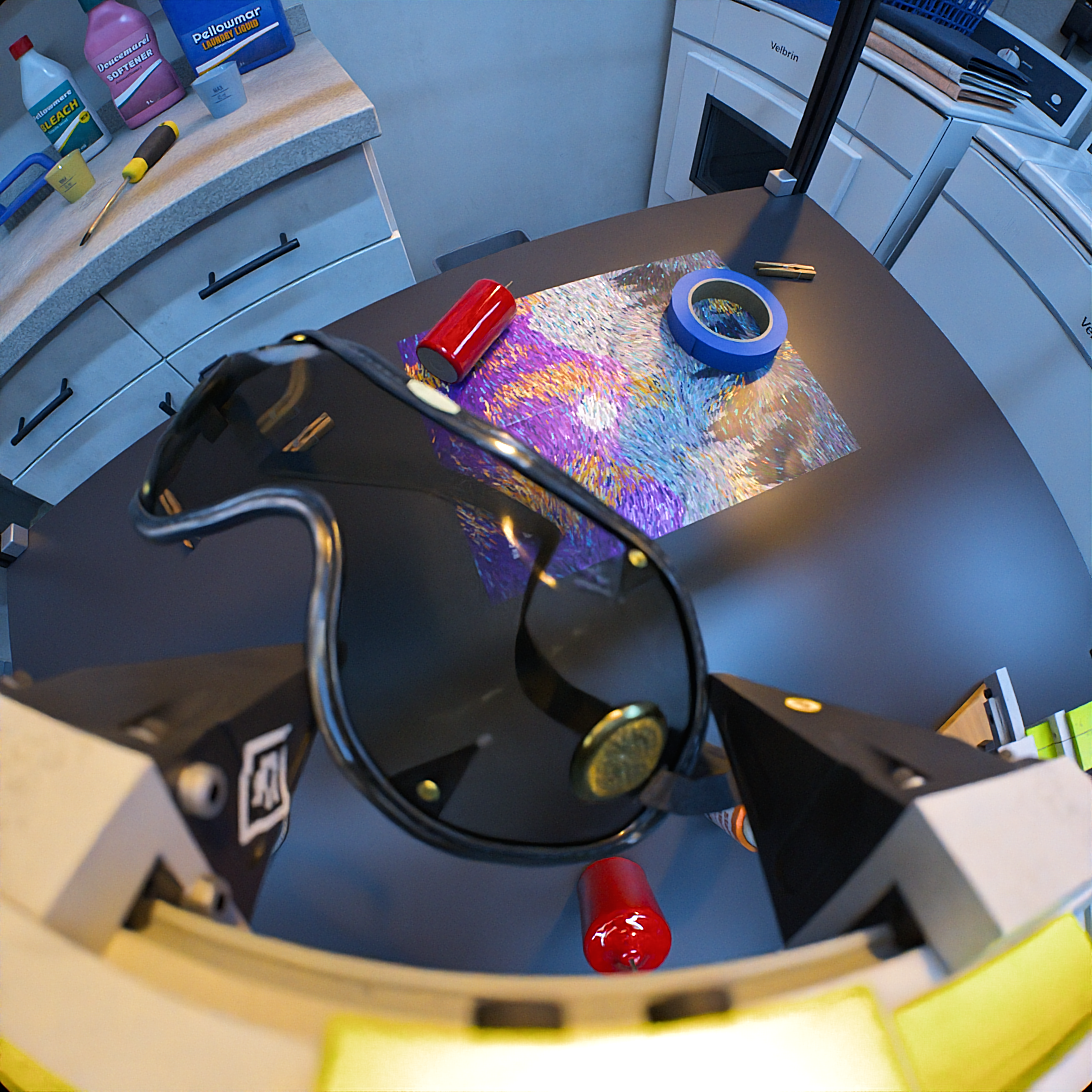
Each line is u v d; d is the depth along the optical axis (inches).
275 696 2.57
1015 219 15.61
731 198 18.85
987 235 17.96
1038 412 20.32
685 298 15.45
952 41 11.58
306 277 19.75
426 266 45.58
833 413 15.10
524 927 10.80
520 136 35.39
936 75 13.73
